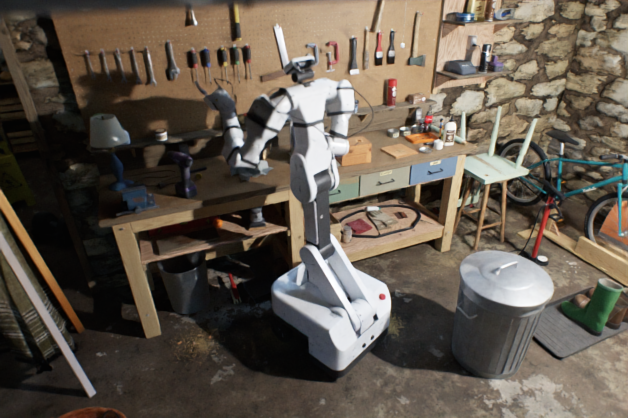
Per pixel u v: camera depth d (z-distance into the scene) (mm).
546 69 3812
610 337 2625
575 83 3878
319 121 2047
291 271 2612
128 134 2577
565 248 3415
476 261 2321
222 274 3199
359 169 2666
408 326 2721
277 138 2990
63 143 2527
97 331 2704
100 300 2958
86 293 3023
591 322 2621
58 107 2429
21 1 570
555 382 2346
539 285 2144
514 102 3856
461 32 3202
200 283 2766
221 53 2553
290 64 1913
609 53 3561
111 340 2638
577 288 3024
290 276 2621
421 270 3220
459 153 2944
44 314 2100
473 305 2199
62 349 2169
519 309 2050
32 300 2057
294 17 2656
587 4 3629
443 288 3038
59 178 2594
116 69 2394
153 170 2679
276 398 2273
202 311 2855
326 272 2291
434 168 2943
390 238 3160
